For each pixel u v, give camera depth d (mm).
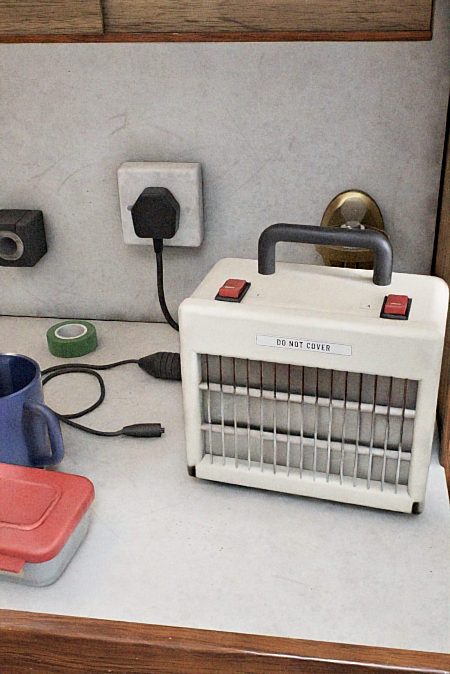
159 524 618
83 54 789
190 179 803
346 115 780
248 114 793
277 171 817
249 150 810
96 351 865
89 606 546
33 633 487
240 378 600
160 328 909
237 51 766
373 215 811
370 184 809
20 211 873
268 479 624
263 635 479
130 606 545
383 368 549
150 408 763
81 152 838
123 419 748
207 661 475
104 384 804
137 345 875
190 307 573
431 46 739
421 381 546
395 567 571
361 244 584
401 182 803
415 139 781
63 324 884
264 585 559
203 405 622
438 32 732
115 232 876
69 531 556
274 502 637
